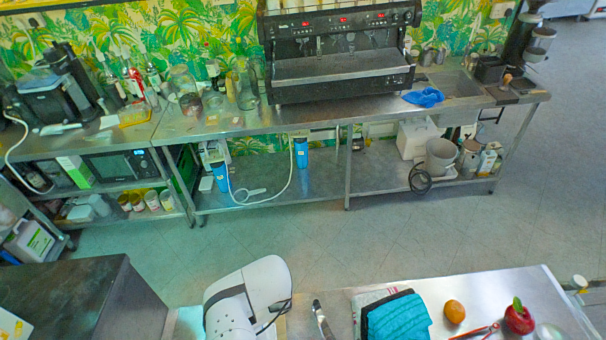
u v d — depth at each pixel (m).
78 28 1.884
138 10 1.845
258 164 2.523
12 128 1.956
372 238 2.152
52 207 2.262
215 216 2.409
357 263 2.024
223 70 2.137
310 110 1.832
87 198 2.285
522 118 2.991
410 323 0.815
